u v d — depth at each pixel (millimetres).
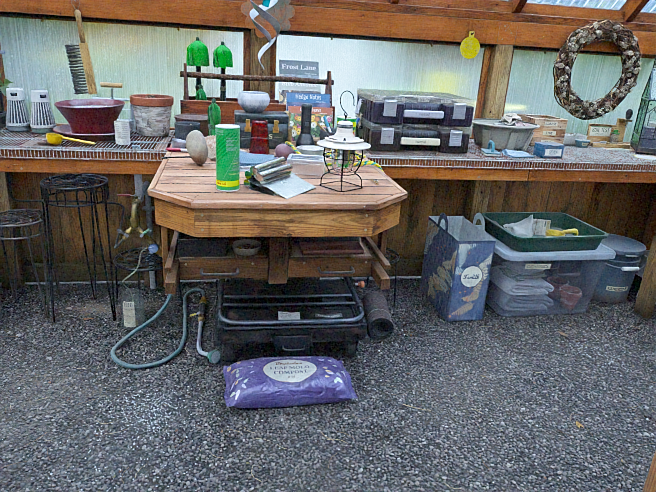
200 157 1779
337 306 2303
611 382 2211
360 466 1684
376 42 2634
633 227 3281
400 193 1637
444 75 2746
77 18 2300
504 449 1799
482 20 2616
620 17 2740
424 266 2885
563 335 2544
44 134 2284
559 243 2587
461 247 2488
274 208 1472
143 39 2455
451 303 2583
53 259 2748
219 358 2164
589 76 2880
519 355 2363
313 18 2483
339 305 2302
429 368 2231
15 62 2399
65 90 2472
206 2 2385
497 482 1656
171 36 2471
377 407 1957
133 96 2331
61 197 2651
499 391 2108
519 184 3051
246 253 1748
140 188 2334
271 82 2596
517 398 2070
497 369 2255
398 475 1662
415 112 2273
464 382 2148
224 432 1797
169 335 2355
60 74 2446
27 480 1559
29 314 2458
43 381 1998
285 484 1598
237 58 2551
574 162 2387
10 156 1995
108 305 2570
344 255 1806
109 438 1740
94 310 2519
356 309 2310
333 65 2636
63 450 1678
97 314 2484
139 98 2241
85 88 2484
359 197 1566
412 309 2721
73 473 1594
